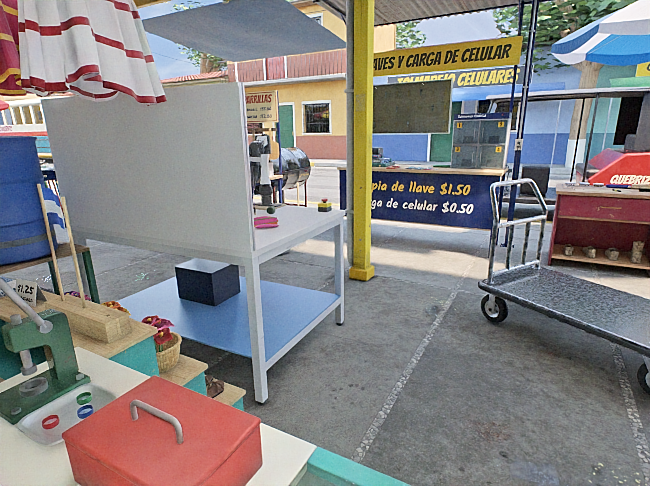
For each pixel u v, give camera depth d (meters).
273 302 2.601
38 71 0.864
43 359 1.812
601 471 1.571
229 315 2.432
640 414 1.872
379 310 2.986
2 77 1.243
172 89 1.691
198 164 1.734
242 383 2.161
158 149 1.822
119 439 0.517
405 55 4.485
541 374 2.185
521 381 2.129
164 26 4.660
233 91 1.552
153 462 0.480
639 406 1.924
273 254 1.903
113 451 0.498
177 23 4.541
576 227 4.064
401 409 1.937
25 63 0.874
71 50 0.918
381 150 4.752
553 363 2.283
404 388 2.092
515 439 1.739
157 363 1.184
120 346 1.057
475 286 3.394
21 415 0.670
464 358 2.350
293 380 2.177
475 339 2.555
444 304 3.070
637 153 4.828
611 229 3.923
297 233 2.062
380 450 1.694
